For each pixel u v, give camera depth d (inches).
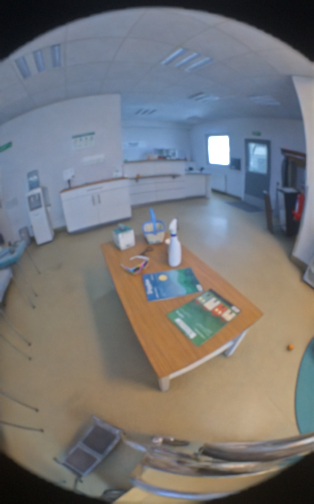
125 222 118.10
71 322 46.65
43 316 47.41
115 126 93.25
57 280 65.09
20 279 65.19
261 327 40.72
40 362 31.93
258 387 24.83
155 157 131.33
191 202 159.14
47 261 78.95
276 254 74.29
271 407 18.19
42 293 57.60
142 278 37.10
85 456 9.01
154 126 182.38
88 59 24.50
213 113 126.52
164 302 30.83
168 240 45.41
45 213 90.61
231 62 26.36
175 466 4.55
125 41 16.20
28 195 78.53
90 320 47.93
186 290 32.85
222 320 25.82
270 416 15.96
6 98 21.26
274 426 12.62
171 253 38.60
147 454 7.04
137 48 22.99
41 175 88.04
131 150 196.63
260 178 138.66
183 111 132.27
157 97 92.65
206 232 98.29
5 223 87.37
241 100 73.63
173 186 153.06
